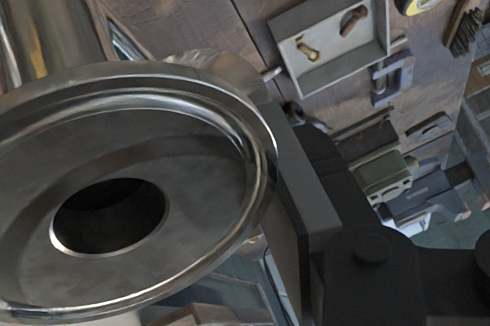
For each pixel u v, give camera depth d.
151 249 0.103
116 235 0.102
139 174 0.090
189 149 0.090
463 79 1.359
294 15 0.802
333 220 0.096
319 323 0.100
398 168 1.325
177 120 0.085
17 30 0.109
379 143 1.336
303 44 0.889
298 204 0.099
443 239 4.011
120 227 0.103
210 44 0.804
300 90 0.989
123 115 0.081
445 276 0.091
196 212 0.100
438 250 0.095
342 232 0.092
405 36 1.017
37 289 0.099
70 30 0.108
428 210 1.908
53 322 0.107
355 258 0.087
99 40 0.110
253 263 2.245
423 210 1.887
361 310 0.081
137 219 0.103
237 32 0.804
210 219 0.103
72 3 0.114
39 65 0.102
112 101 0.080
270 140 0.095
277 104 0.120
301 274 0.099
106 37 0.113
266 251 2.197
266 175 0.101
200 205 0.100
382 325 0.079
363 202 0.104
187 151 0.090
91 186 0.109
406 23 0.987
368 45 0.982
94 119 0.080
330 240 0.091
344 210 0.103
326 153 0.114
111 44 0.114
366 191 1.332
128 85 0.078
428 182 1.900
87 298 0.106
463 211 1.852
